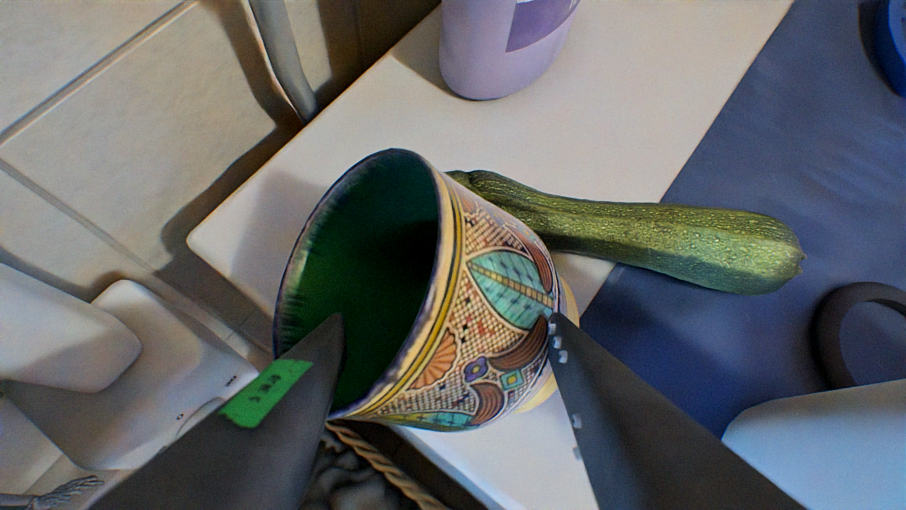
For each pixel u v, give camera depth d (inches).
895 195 11.02
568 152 10.80
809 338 9.65
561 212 9.06
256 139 12.89
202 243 9.46
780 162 11.10
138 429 8.88
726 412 9.02
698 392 9.12
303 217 9.80
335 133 10.53
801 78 12.04
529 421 8.75
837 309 9.62
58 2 7.26
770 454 7.34
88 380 8.00
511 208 8.87
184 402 9.75
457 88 10.72
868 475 5.66
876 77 12.24
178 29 9.14
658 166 10.85
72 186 9.30
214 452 3.63
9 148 7.94
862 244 10.51
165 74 9.49
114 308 9.28
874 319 9.90
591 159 10.78
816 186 10.95
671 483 3.38
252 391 4.38
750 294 9.05
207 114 10.99
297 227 9.71
